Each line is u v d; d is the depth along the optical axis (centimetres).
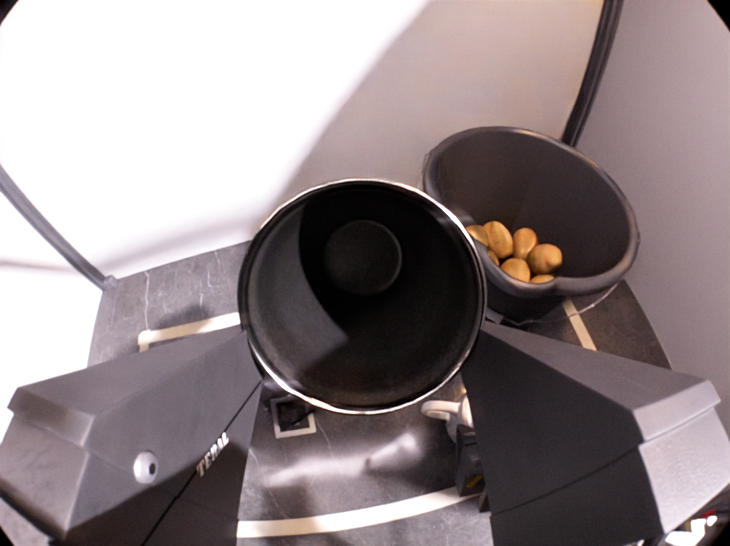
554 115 55.5
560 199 50.1
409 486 39.4
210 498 5.6
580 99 50.9
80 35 22.9
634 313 50.4
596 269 39.4
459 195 54.9
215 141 46.9
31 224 40.8
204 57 34.5
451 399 46.5
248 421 8.9
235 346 8.4
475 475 21.3
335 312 16.0
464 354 9.6
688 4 16.4
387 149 57.3
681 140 31.6
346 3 33.1
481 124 55.8
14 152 30.1
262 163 53.5
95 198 46.5
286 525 36.6
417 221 11.4
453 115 53.1
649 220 44.8
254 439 44.8
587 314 51.9
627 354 45.9
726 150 22.8
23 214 38.2
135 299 62.4
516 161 51.2
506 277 30.5
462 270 10.1
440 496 38.0
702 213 31.4
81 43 23.9
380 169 61.2
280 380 9.8
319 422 46.1
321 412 47.0
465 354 9.6
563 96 51.3
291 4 31.6
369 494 39.2
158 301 61.6
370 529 36.0
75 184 42.1
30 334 37.8
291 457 43.0
